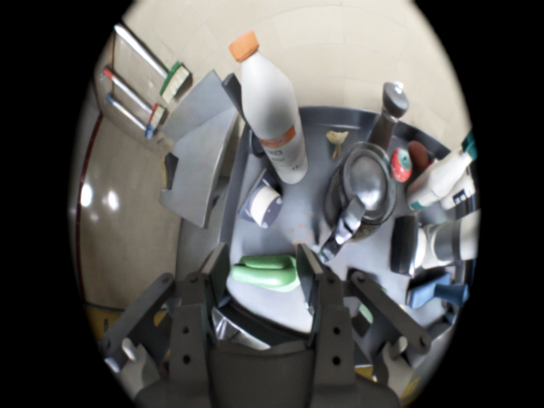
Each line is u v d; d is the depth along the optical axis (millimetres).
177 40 181
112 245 497
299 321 221
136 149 862
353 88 308
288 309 237
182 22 128
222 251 79
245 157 362
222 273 76
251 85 116
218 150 481
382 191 110
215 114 578
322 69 301
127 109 344
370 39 131
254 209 247
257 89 118
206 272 57
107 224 436
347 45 192
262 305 260
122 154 635
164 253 1440
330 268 226
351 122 256
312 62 292
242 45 79
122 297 493
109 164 432
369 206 119
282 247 276
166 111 526
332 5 107
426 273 100
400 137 193
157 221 1334
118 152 560
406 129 161
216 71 359
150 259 1162
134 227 918
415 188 132
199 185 485
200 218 434
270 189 255
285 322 231
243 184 359
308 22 178
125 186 751
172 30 133
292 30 212
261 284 193
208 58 300
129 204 834
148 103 409
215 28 198
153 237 1252
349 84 304
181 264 1569
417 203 131
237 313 262
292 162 224
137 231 968
